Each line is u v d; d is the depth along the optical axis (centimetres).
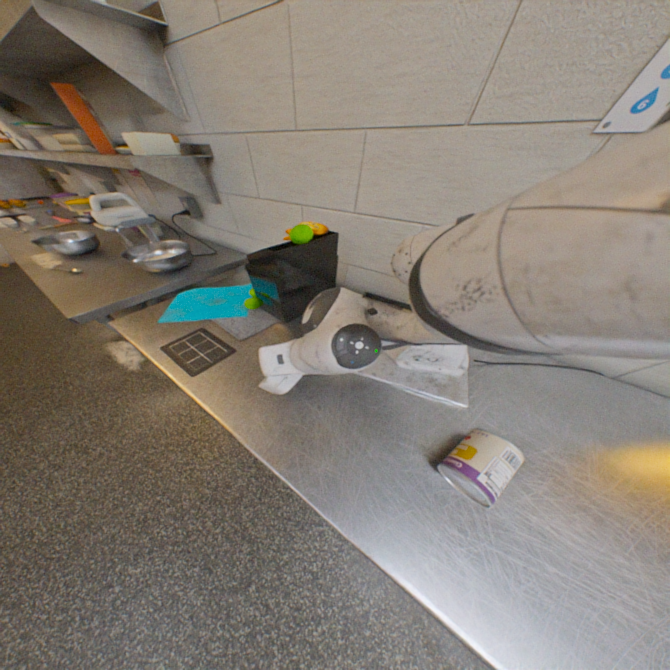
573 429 42.3
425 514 32.4
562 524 31.6
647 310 6.0
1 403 127.5
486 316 9.8
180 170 76.1
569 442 40.5
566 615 25.4
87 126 70.2
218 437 113.4
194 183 81.5
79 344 165.7
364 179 52.8
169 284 84.4
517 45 29.5
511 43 29.6
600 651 23.6
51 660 64.0
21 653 64.9
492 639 24.2
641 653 23.5
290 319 66.0
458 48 32.3
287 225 78.9
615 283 6.1
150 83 60.3
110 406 126.5
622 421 43.7
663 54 24.8
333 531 86.0
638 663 23.1
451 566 28.4
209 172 81.8
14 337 171.2
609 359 50.7
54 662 63.8
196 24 49.4
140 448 109.1
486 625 24.9
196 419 120.8
